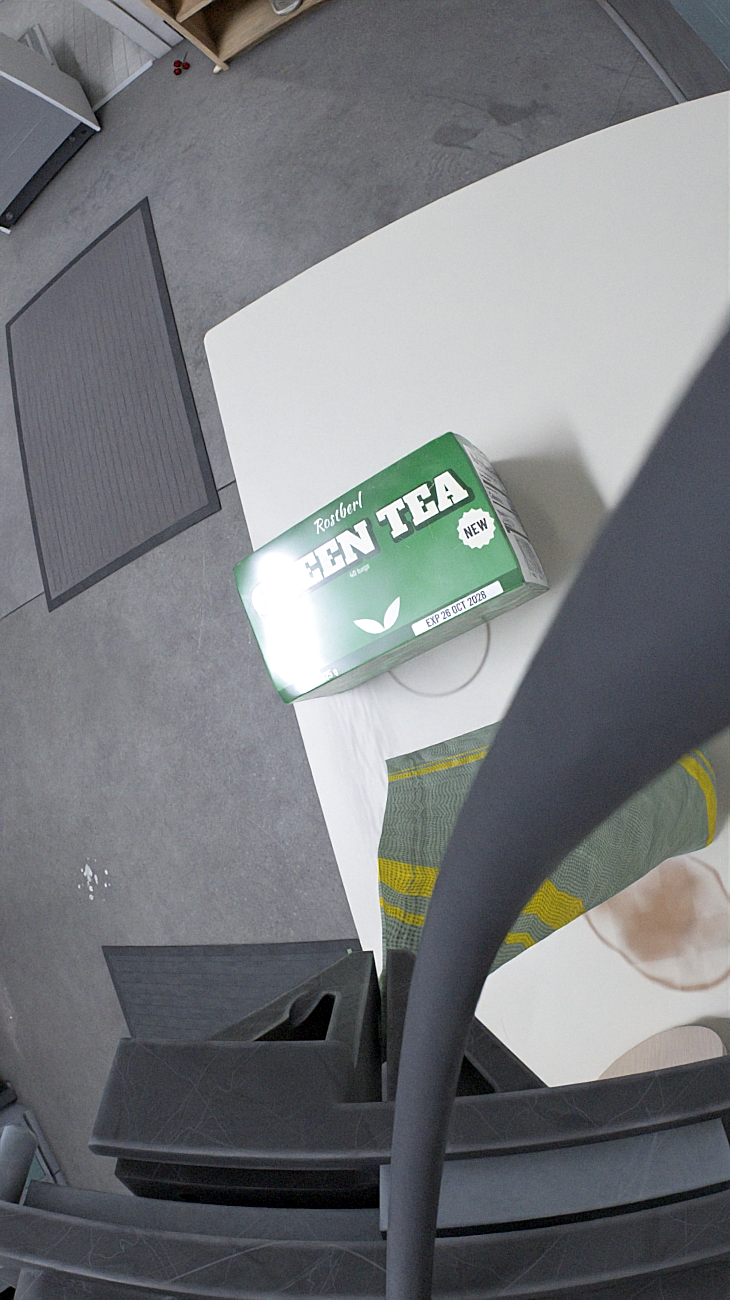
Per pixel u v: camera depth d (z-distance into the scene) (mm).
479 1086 99
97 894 1594
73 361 1510
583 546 332
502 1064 97
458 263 346
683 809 256
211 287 1315
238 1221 64
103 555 1486
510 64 984
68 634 1565
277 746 1312
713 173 277
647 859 237
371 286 371
